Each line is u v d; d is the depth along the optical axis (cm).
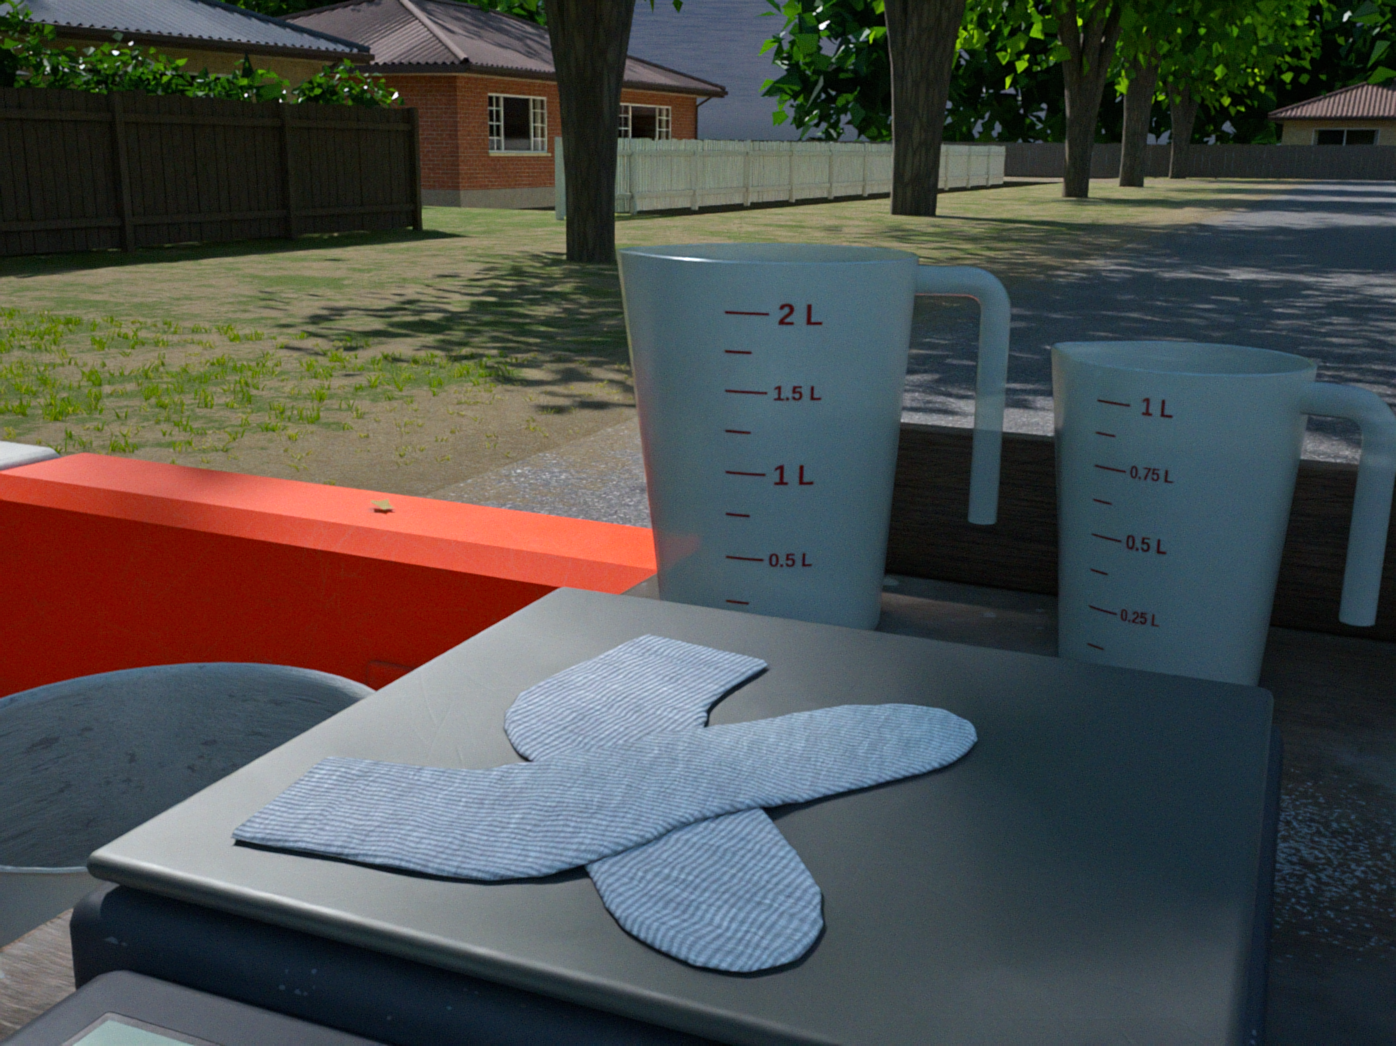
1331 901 49.4
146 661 136.8
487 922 35.3
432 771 43.0
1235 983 33.4
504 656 53.6
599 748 44.2
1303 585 76.7
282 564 128.2
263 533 129.2
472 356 764.4
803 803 41.9
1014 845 39.6
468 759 44.6
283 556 128.0
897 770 43.6
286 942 36.6
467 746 45.6
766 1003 32.2
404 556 122.9
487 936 34.7
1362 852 52.8
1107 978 33.4
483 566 119.8
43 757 100.5
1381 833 54.3
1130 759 45.3
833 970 33.5
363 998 35.1
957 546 84.3
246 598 130.5
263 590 129.6
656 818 39.6
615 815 39.8
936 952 34.3
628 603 60.0
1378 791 57.9
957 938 34.9
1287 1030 42.1
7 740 98.0
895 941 34.7
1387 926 47.8
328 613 126.8
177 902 38.4
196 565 132.5
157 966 37.5
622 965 33.6
